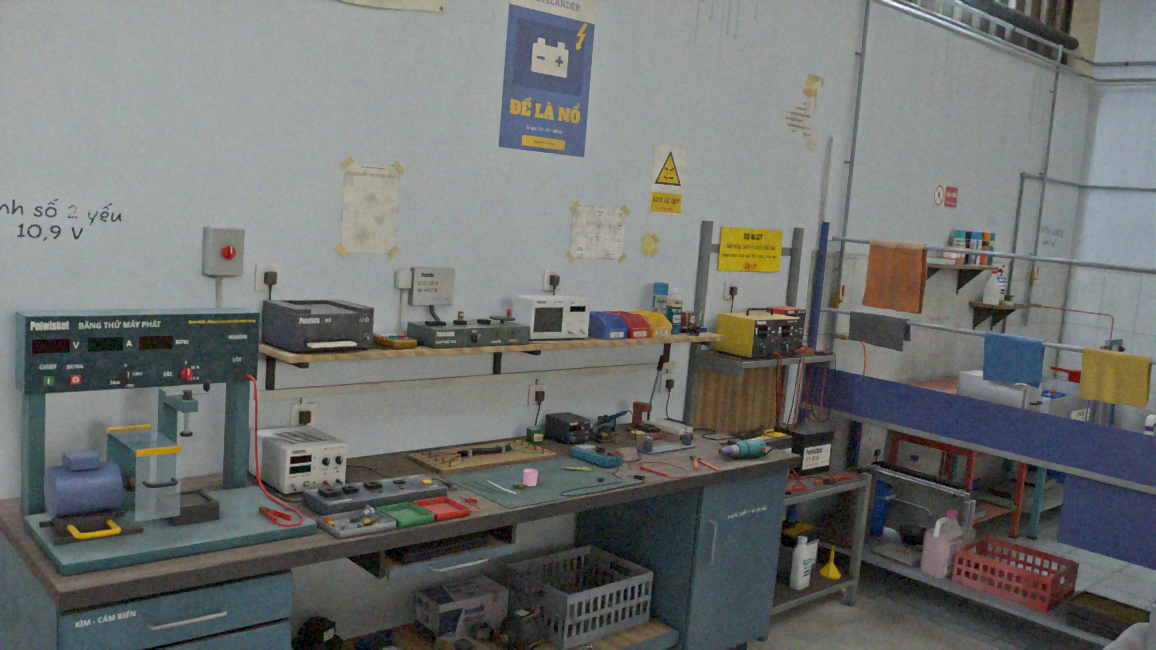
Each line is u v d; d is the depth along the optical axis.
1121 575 5.306
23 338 2.407
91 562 2.204
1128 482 3.867
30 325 2.402
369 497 2.784
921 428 4.540
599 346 3.672
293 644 3.117
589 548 3.941
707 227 4.338
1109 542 3.941
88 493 2.314
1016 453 4.208
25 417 2.468
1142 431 6.783
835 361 4.712
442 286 3.453
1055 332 7.134
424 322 3.319
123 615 2.227
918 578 4.570
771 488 3.856
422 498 2.896
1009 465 6.811
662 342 3.899
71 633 2.153
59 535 2.327
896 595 4.796
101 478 2.341
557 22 3.669
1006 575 4.347
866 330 4.811
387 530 2.658
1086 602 4.115
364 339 3.042
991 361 4.348
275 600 2.483
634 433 3.940
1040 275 6.819
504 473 3.292
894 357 5.627
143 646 2.268
